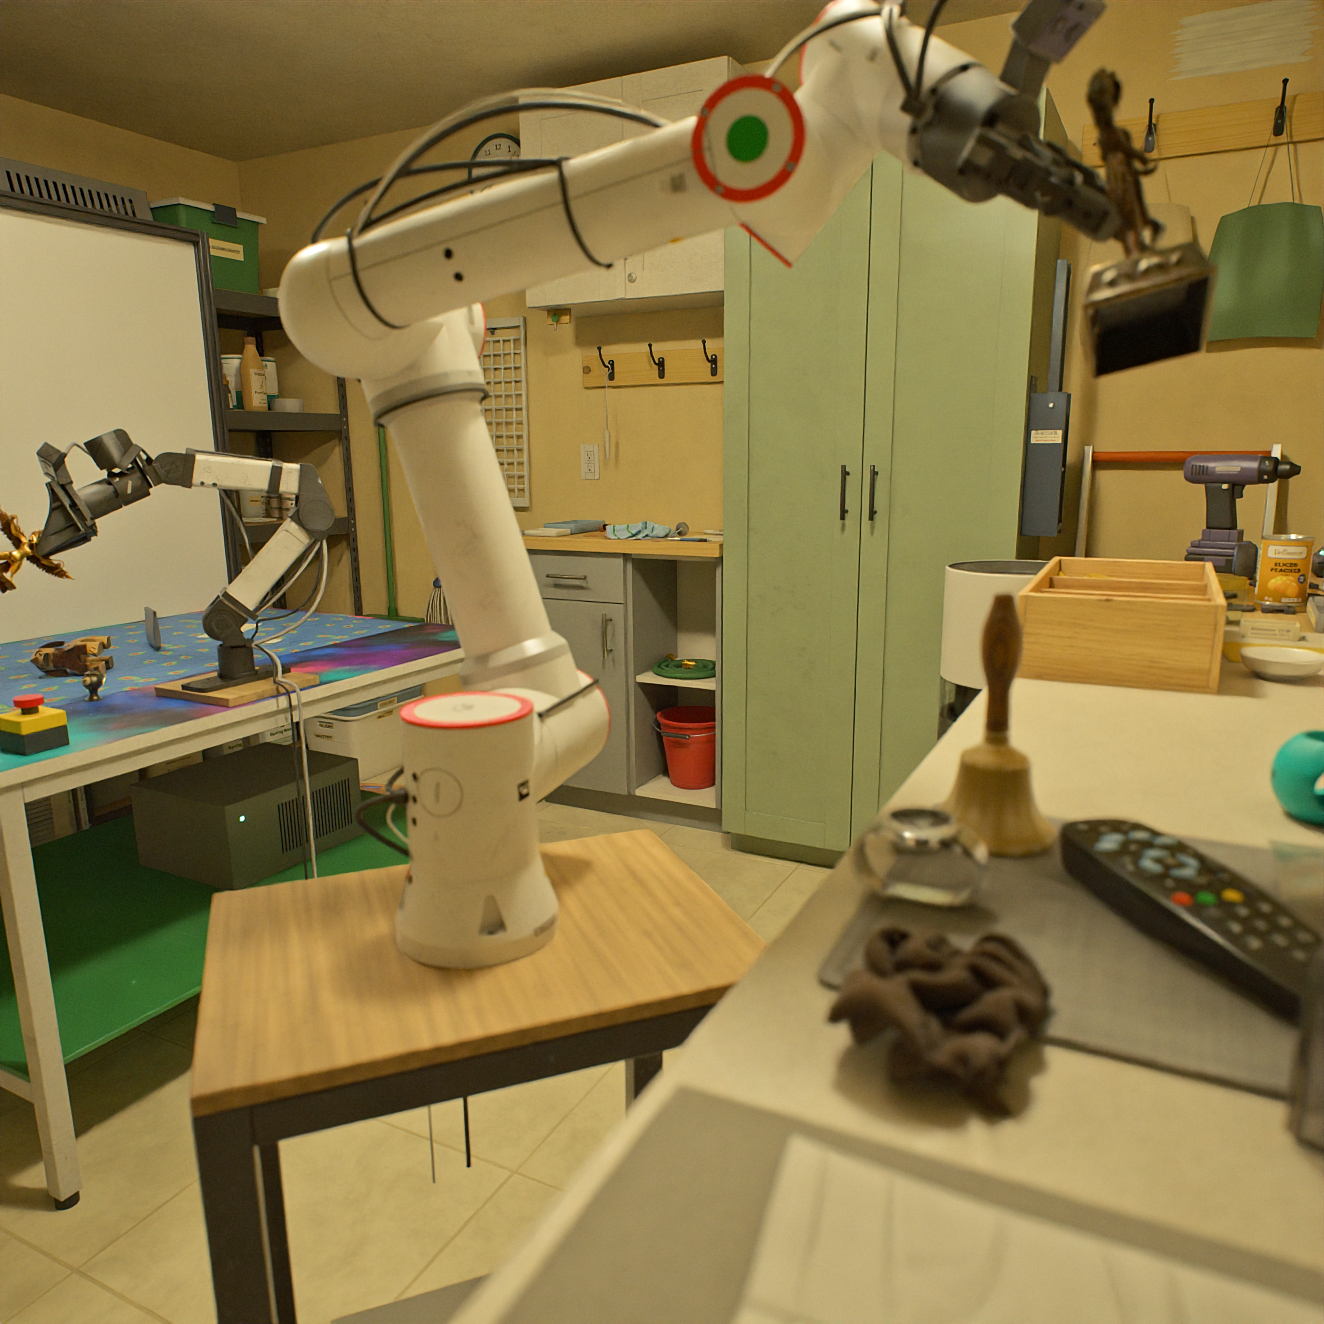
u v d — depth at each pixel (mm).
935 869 609
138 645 2348
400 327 840
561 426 3385
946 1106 398
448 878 868
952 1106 398
